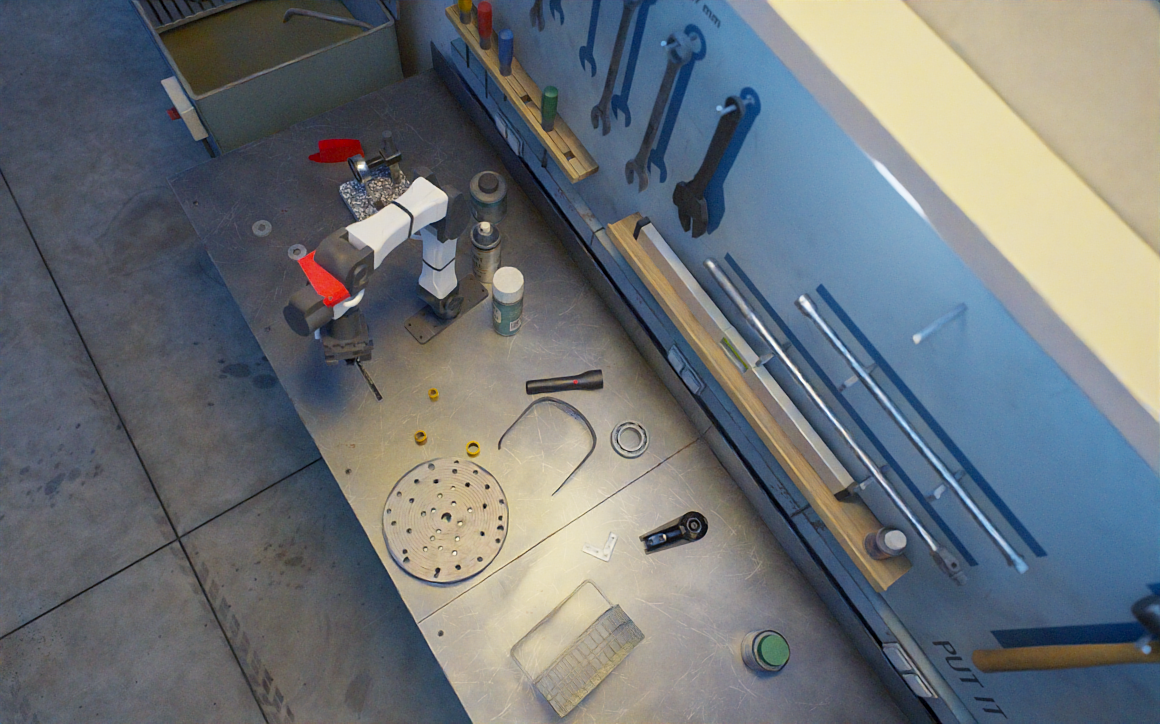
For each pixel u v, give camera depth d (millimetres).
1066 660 923
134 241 2636
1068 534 885
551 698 1410
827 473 1219
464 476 1507
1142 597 837
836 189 925
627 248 1360
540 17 1265
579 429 1617
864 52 707
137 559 2247
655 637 1473
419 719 2171
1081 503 844
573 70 1349
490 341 1671
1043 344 650
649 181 1315
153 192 2717
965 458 973
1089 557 875
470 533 1466
